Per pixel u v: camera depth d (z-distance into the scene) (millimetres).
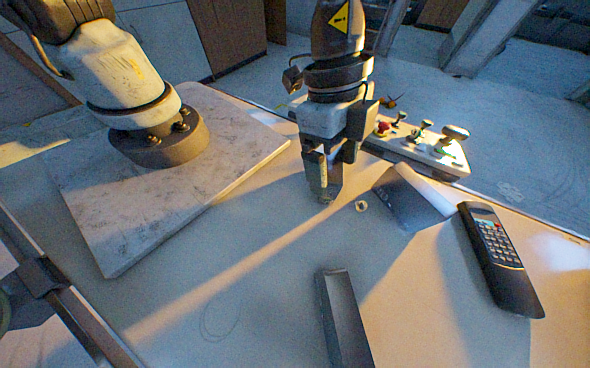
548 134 1801
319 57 141
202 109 406
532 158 1569
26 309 208
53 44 176
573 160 1582
